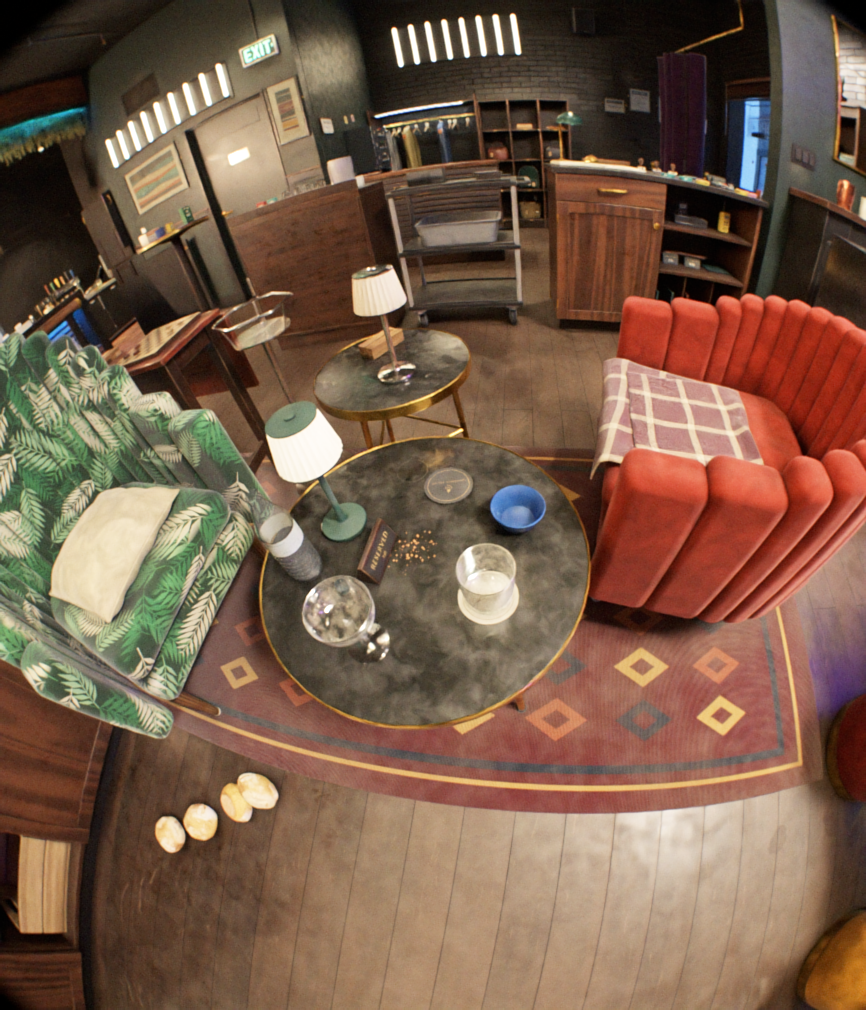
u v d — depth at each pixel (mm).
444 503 730
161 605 701
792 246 1110
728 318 745
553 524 673
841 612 819
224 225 2683
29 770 486
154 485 919
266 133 1956
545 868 632
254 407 1230
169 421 795
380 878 654
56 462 747
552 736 824
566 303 1770
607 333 1896
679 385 848
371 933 560
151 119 1505
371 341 935
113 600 628
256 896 612
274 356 1025
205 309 2190
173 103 1424
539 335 1933
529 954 494
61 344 593
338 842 715
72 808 577
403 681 543
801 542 456
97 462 852
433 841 706
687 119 1488
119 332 4343
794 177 847
